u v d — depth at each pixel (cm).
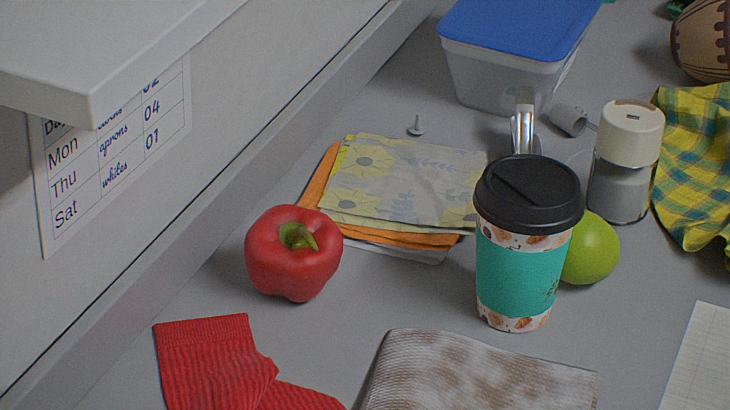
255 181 120.0
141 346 105.8
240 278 113.3
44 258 94.7
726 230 115.3
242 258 115.6
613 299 112.8
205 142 114.6
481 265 106.4
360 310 110.4
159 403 100.6
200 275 113.4
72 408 99.5
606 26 154.0
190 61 107.9
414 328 108.8
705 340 108.8
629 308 111.9
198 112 111.7
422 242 116.4
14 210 89.9
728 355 107.4
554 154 131.1
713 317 111.3
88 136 95.5
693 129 133.7
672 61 147.6
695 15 138.6
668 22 155.4
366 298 111.7
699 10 138.5
